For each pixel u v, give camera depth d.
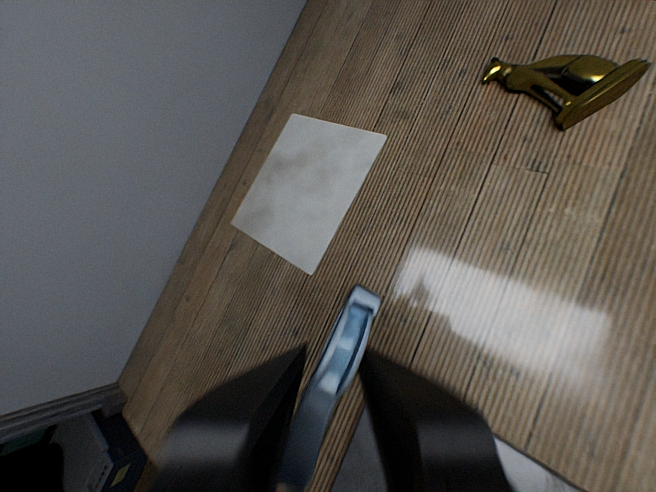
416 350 0.294
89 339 0.422
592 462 0.217
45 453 0.942
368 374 0.100
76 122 0.319
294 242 0.402
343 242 0.370
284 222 0.421
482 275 0.287
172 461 0.052
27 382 0.370
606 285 0.242
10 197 0.294
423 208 0.335
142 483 1.038
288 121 0.483
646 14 0.288
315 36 0.521
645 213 0.244
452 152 0.338
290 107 0.495
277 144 0.478
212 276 0.461
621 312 0.233
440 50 0.388
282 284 0.394
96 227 0.376
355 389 0.310
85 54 0.305
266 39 0.511
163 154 0.420
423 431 0.055
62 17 0.280
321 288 0.365
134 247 0.432
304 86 0.495
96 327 0.425
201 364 0.418
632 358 0.223
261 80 0.535
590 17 0.312
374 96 0.417
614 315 0.235
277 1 0.502
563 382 0.237
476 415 0.058
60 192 0.329
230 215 0.484
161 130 0.405
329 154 0.420
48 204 0.323
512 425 0.243
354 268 0.352
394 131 0.384
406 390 0.070
